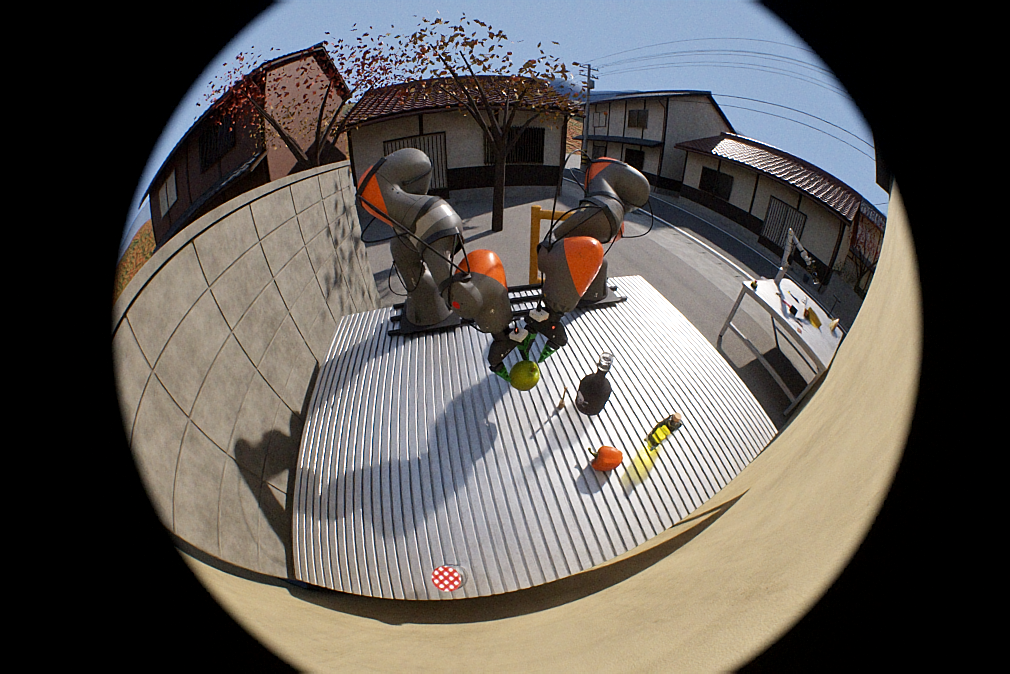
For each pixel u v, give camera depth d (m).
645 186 0.673
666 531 0.960
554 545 0.497
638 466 0.660
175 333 0.218
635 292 1.423
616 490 0.608
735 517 0.435
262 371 0.683
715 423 0.740
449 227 0.554
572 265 0.585
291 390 0.875
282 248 0.876
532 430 0.788
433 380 0.934
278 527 0.439
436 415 0.818
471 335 1.115
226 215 0.431
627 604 0.281
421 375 0.935
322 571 0.325
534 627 0.296
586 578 0.695
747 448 0.631
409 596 0.348
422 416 0.798
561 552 0.487
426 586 0.389
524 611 0.442
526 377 0.716
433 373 0.960
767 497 0.364
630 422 0.793
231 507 0.260
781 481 0.372
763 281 2.028
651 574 0.412
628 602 0.290
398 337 1.112
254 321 0.665
